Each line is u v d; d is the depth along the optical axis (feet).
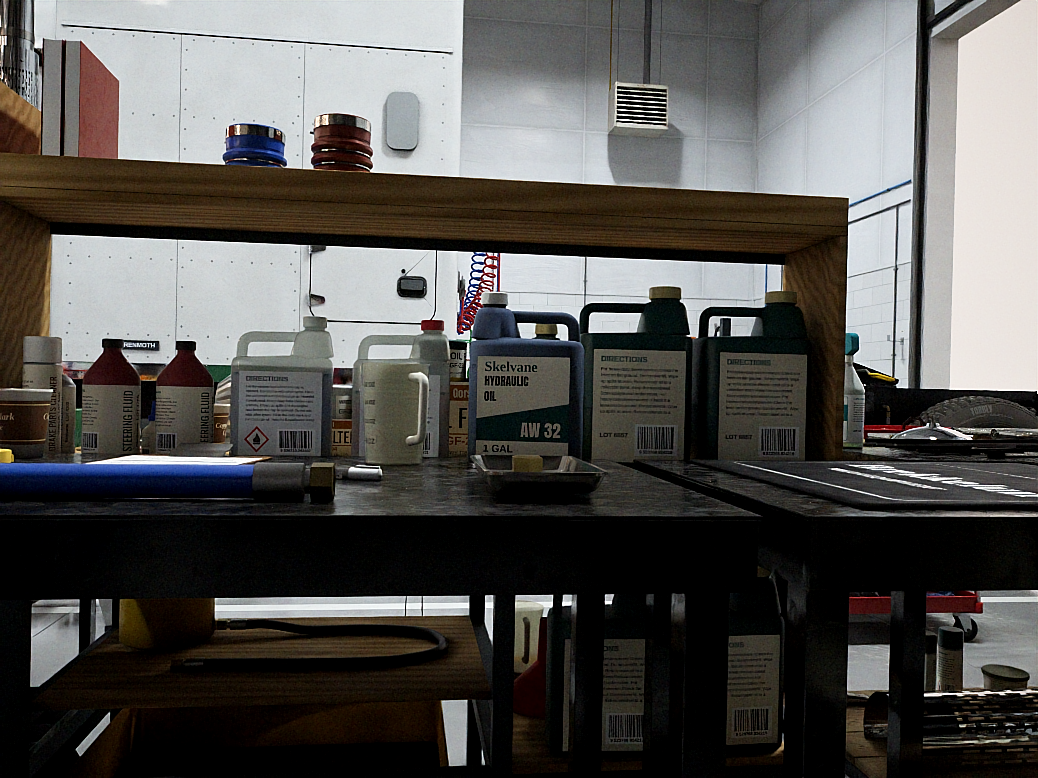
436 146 14.203
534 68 40.830
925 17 28.193
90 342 13.537
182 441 5.328
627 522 2.955
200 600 6.579
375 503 3.113
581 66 41.120
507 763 5.600
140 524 2.749
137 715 7.217
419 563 2.865
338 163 5.569
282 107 13.879
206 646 6.535
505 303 4.792
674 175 41.763
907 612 5.952
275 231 6.066
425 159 14.182
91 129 5.412
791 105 38.477
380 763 7.094
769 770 5.832
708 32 41.912
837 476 4.336
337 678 5.889
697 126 41.887
